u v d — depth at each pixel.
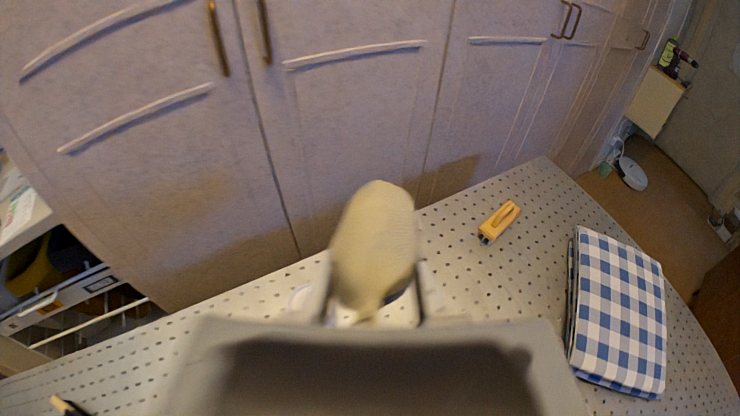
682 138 1.875
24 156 0.217
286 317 0.086
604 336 0.308
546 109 0.837
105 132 0.286
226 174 0.454
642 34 0.814
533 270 0.434
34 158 0.230
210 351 0.055
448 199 0.526
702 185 1.787
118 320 0.909
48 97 0.203
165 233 0.462
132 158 0.338
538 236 0.478
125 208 0.381
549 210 0.520
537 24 0.535
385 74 0.471
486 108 0.678
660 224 1.486
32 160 0.230
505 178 0.572
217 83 0.341
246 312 0.377
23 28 0.125
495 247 0.462
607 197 1.621
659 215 1.542
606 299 0.343
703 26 1.148
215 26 0.262
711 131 1.533
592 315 0.329
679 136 1.902
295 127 0.459
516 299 0.401
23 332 0.491
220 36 0.274
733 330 0.480
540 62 0.644
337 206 0.669
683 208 1.611
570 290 0.396
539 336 0.058
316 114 0.464
